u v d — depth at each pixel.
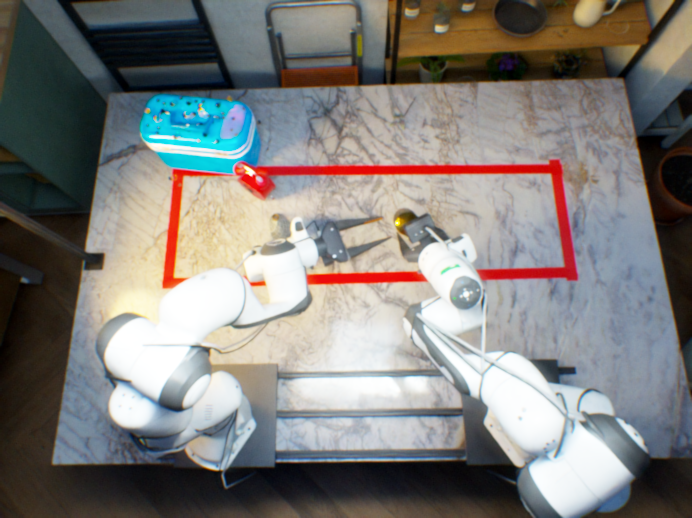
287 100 1.834
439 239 1.102
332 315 1.586
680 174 2.319
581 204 1.674
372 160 1.748
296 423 1.490
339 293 1.607
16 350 2.430
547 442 0.790
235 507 2.189
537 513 0.802
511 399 0.834
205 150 1.574
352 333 1.567
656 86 1.972
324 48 2.305
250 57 2.343
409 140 1.768
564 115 1.779
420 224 1.160
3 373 2.398
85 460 1.477
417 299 1.593
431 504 2.169
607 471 0.766
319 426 1.486
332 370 1.515
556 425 0.789
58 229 2.617
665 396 1.481
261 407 1.482
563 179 1.704
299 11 2.090
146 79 2.463
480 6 1.981
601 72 2.269
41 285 2.526
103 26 2.127
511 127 1.771
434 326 1.014
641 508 2.139
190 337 0.871
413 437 1.468
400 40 1.943
